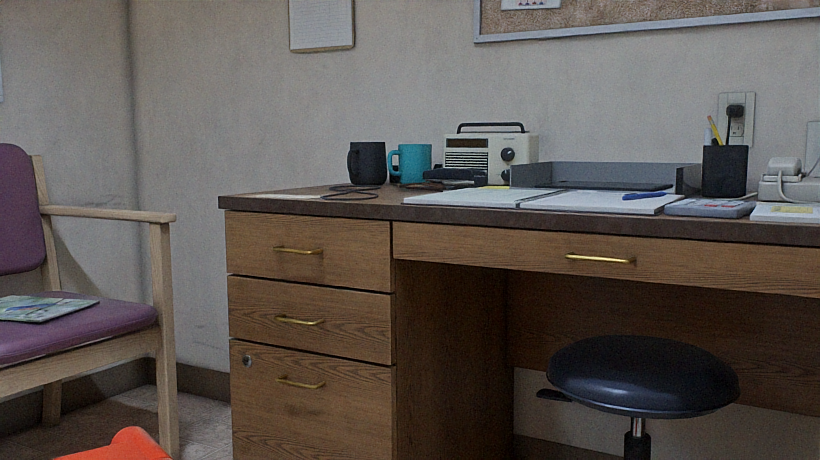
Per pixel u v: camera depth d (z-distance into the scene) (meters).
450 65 1.925
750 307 1.568
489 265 1.262
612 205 1.189
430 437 1.539
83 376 2.439
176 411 2.019
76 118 2.362
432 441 1.547
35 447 2.133
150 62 2.477
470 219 1.267
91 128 2.410
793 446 1.617
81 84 2.370
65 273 2.361
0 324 1.731
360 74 2.067
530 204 1.232
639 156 1.710
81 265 2.409
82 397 2.438
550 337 1.802
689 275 1.100
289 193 1.611
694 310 1.626
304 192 1.636
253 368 1.567
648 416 1.266
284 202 1.469
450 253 1.298
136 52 2.505
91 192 2.424
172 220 1.940
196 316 2.505
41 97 2.258
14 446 2.142
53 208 2.132
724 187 1.437
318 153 2.171
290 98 2.200
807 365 1.527
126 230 2.549
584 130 1.767
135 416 2.358
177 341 2.566
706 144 1.445
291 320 1.453
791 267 1.031
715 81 1.612
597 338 1.505
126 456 0.812
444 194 1.423
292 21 2.151
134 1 2.481
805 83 1.528
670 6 1.631
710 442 1.703
